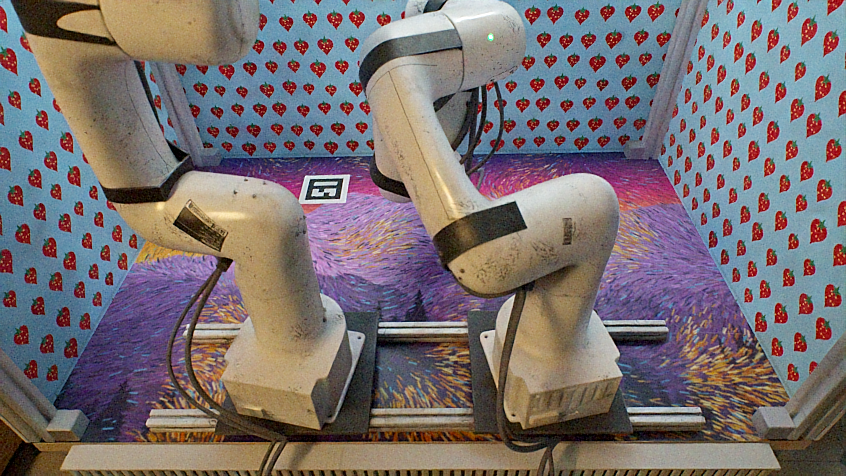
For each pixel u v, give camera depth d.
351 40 0.921
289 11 0.889
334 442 0.636
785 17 0.659
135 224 0.500
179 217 0.490
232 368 0.594
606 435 0.631
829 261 0.591
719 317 0.755
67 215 0.714
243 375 0.587
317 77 0.967
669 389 0.674
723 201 0.807
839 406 0.570
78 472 0.635
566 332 0.567
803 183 0.631
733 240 0.781
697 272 0.819
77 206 0.734
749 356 0.706
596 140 1.048
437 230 0.463
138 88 0.468
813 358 0.618
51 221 0.684
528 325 0.584
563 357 0.590
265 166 1.061
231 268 0.853
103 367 0.721
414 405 0.667
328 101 0.998
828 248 0.592
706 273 0.817
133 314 0.788
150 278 0.842
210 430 0.644
